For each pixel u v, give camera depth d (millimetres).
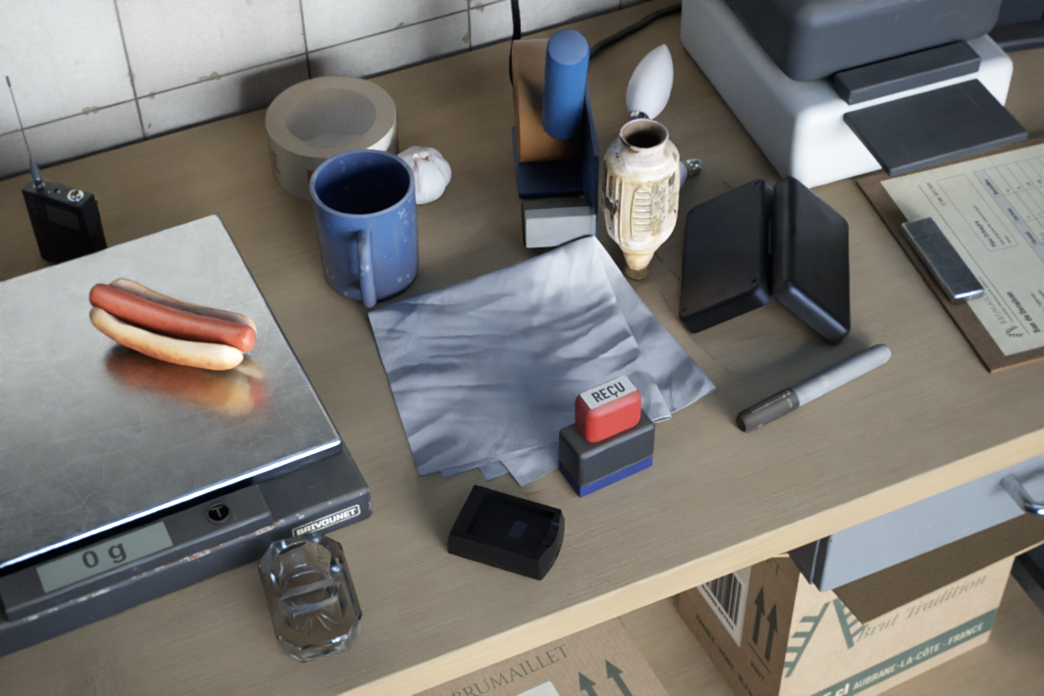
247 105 1511
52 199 1316
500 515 1170
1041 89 1512
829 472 1214
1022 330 1302
